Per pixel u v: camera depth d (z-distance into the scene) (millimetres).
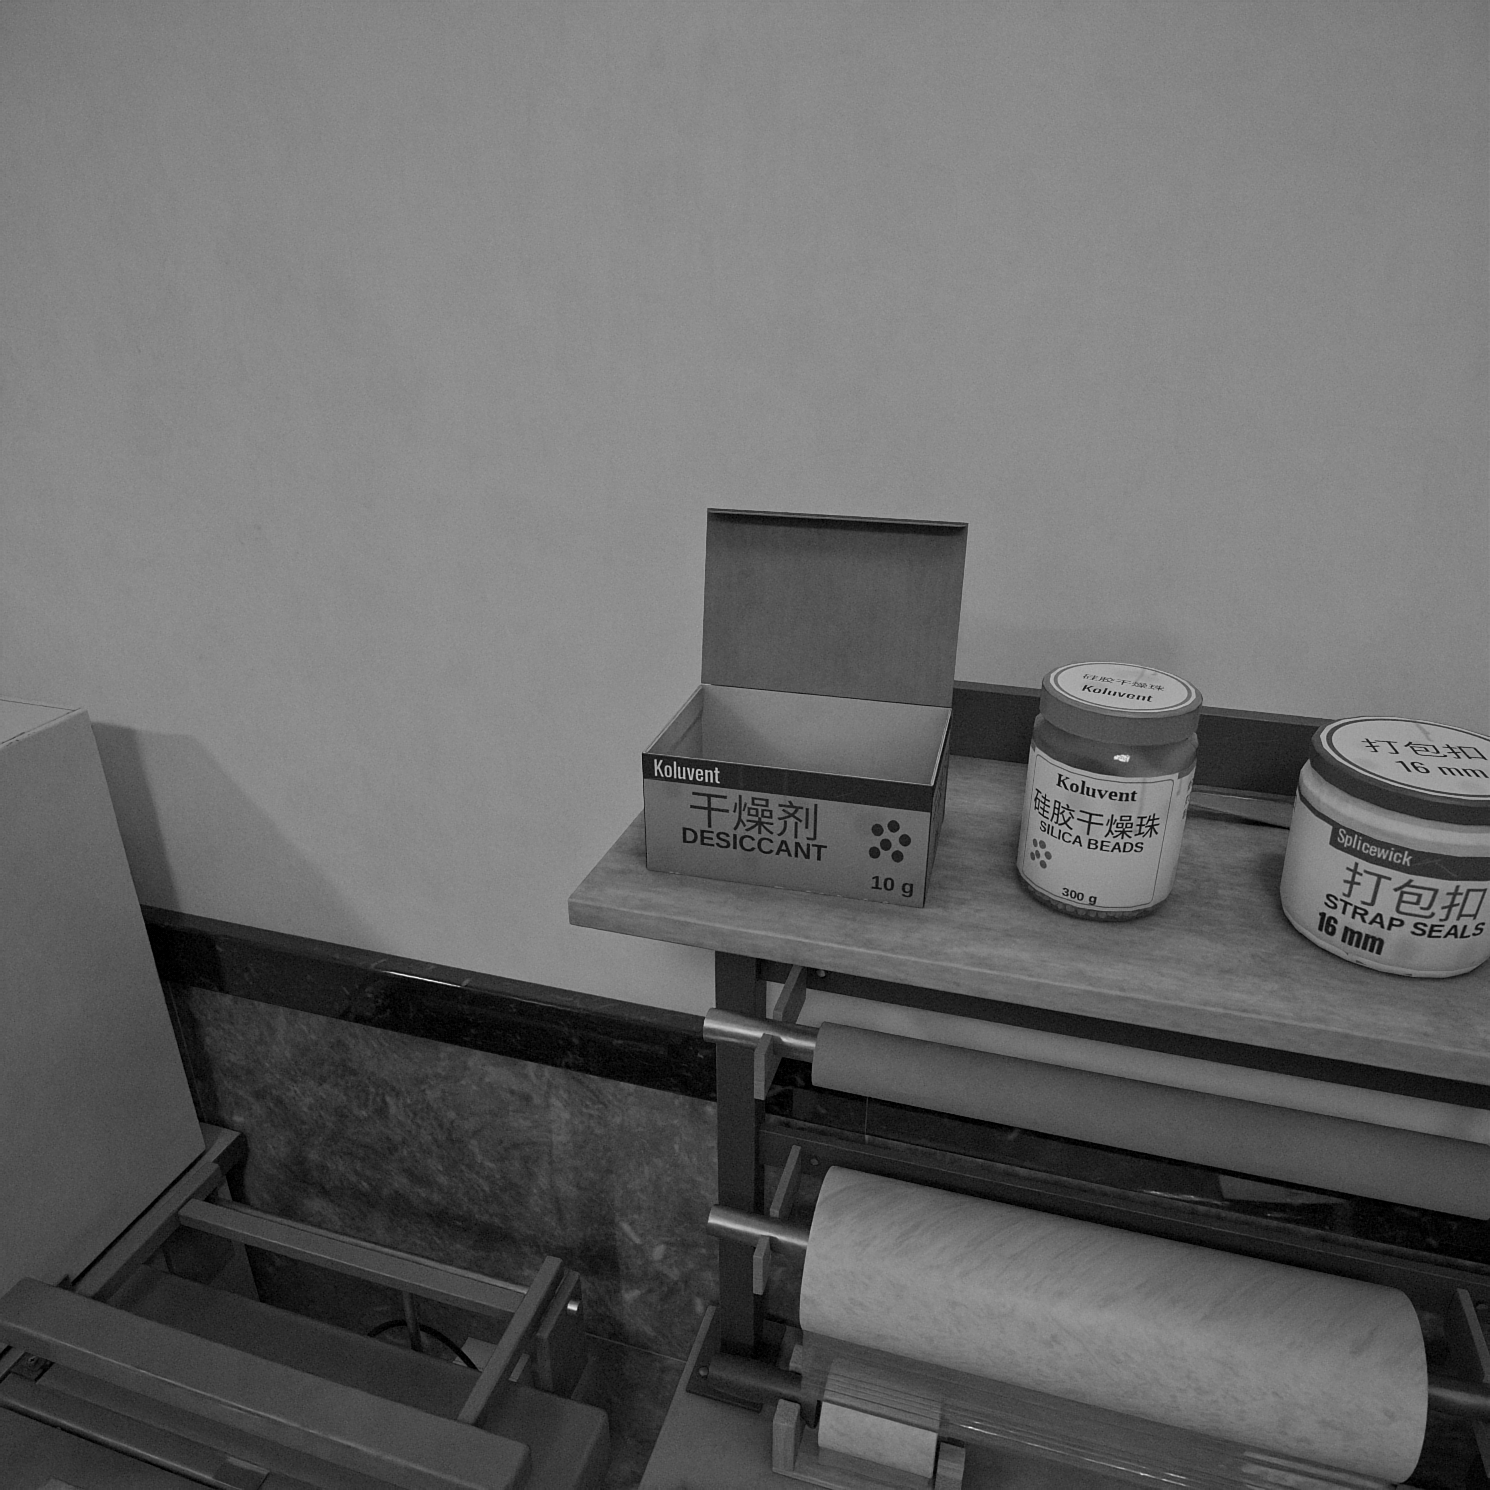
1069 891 581
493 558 908
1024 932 576
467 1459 788
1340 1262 834
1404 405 674
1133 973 543
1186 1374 736
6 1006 971
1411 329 657
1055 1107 723
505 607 923
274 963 1143
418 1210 1254
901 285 733
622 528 863
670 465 831
